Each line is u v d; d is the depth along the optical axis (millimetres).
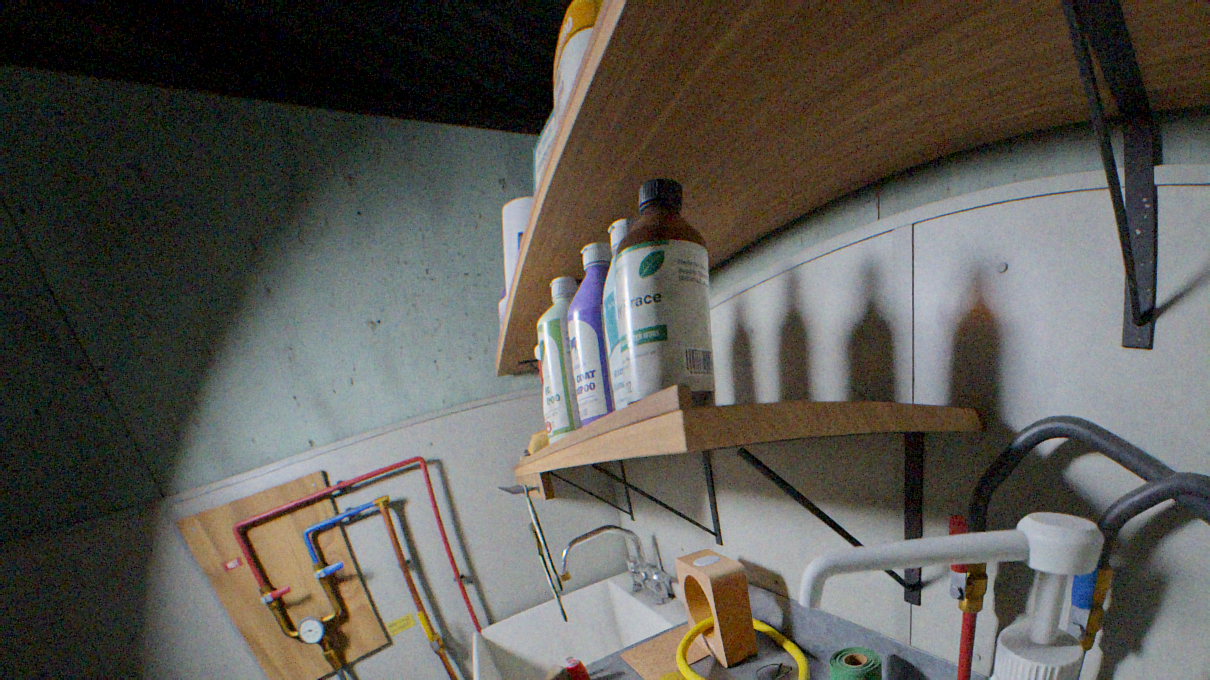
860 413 250
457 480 767
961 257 298
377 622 674
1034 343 305
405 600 739
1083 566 180
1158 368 253
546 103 563
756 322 492
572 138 138
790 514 622
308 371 344
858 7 83
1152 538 319
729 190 279
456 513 796
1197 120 124
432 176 335
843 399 465
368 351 439
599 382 347
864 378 432
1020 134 197
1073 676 213
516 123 385
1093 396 297
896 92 156
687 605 731
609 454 252
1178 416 261
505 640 991
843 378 450
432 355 575
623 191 230
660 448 194
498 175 442
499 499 885
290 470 386
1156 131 146
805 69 128
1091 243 229
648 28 74
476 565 890
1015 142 209
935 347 363
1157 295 223
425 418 629
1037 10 77
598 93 107
